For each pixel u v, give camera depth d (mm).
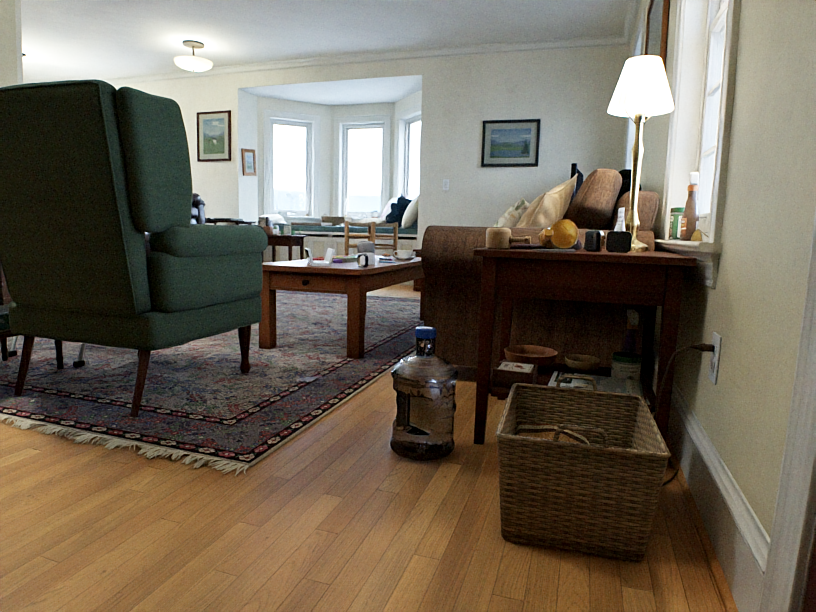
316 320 3756
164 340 1797
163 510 1206
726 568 977
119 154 1611
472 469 1471
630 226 1798
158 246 1755
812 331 707
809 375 709
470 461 1523
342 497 1297
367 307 4437
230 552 1059
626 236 1551
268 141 7094
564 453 1048
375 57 5927
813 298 710
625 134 5084
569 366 1871
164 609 889
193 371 2356
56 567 983
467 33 5222
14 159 1698
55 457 1454
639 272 1452
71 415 1765
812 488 680
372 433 1714
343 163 7546
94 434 1613
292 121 7282
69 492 1267
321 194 7530
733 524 962
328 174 7535
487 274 1573
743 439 1001
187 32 5334
